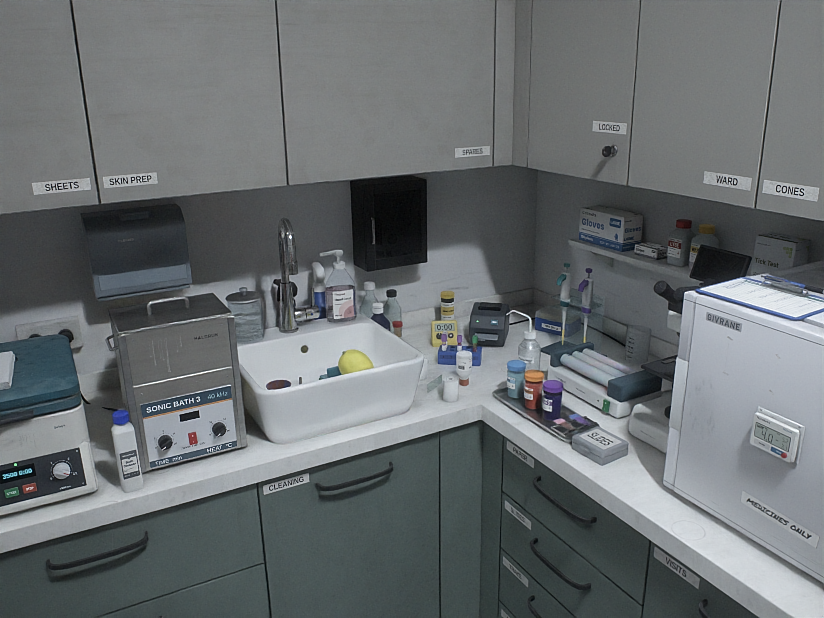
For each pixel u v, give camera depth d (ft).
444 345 6.811
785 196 4.210
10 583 4.582
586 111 5.563
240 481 5.123
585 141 5.630
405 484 5.952
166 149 5.054
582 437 5.237
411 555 6.204
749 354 3.963
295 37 5.273
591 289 6.668
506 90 6.278
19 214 5.741
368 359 5.632
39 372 4.732
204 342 4.962
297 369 6.278
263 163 5.418
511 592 6.236
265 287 6.941
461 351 6.358
